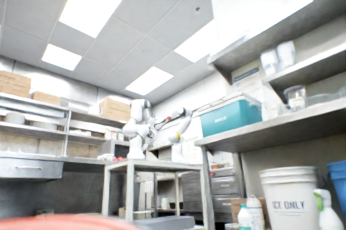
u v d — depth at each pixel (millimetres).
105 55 3899
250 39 1558
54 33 3341
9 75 2390
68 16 3030
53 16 3030
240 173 1612
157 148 5114
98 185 2718
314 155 1333
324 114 900
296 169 998
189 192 3432
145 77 4660
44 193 2295
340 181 871
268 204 1082
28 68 4038
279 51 1398
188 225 1962
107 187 1879
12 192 2113
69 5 2858
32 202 2201
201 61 4178
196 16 3117
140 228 333
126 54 3883
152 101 5873
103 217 372
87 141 2982
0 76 2331
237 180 1703
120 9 2954
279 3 1732
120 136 3265
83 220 346
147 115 2299
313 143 1350
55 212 2316
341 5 1297
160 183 5225
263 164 1570
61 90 4352
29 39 3446
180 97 5291
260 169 1580
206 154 1367
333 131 1170
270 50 1687
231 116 1278
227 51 1692
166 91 5336
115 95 5231
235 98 1274
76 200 2492
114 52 3827
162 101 5864
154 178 2448
